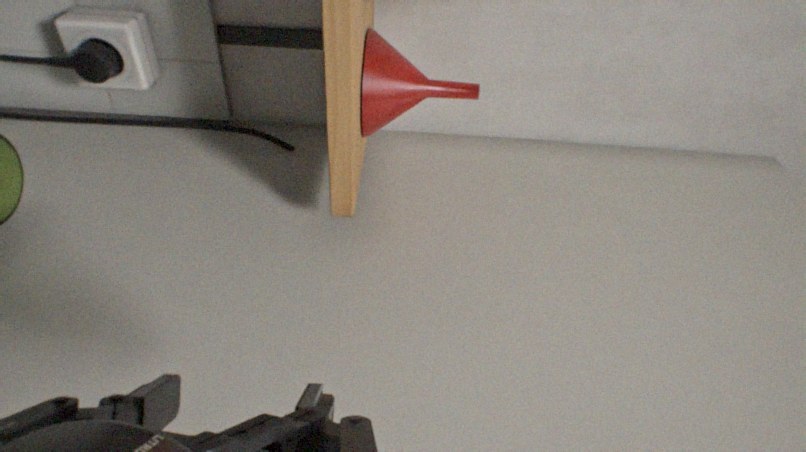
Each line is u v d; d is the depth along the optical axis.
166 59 0.553
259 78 0.582
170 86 0.575
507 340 0.399
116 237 0.458
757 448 0.343
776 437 0.350
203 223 0.478
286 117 0.616
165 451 0.120
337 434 0.199
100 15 0.500
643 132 0.614
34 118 0.544
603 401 0.363
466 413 0.351
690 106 0.588
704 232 0.509
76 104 0.594
